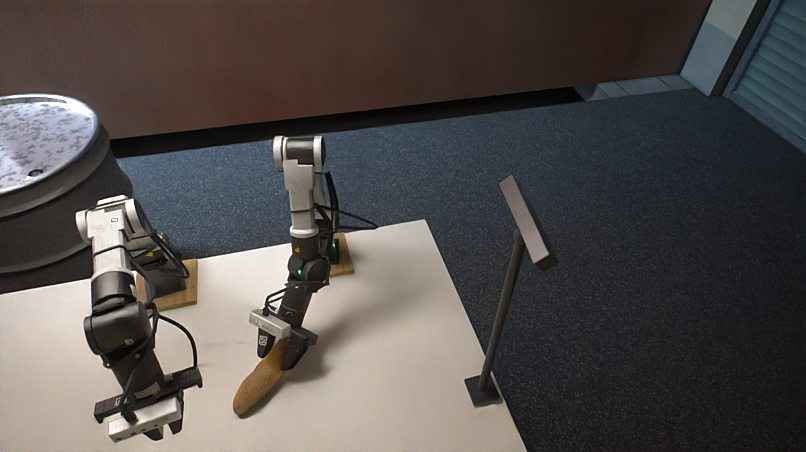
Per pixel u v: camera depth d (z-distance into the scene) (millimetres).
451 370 1114
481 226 2722
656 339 2243
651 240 2696
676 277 2513
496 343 937
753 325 2320
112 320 691
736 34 3527
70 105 1898
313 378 1087
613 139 3380
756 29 3510
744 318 2346
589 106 3679
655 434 1931
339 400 1054
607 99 3763
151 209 2716
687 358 2179
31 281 1751
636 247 2653
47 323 1160
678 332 2275
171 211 2711
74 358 1100
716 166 3204
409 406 1050
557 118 3543
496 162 3143
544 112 3594
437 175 3026
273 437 993
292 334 1049
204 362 1105
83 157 1682
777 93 3476
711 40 3735
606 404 2011
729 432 1949
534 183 3007
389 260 1341
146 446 972
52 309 1188
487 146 3264
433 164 3103
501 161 3153
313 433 1002
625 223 2784
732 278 2523
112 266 770
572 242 2661
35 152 1686
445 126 3414
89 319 691
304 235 1009
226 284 1262
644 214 2845
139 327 700
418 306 1236
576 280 2472
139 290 1217
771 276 2543
